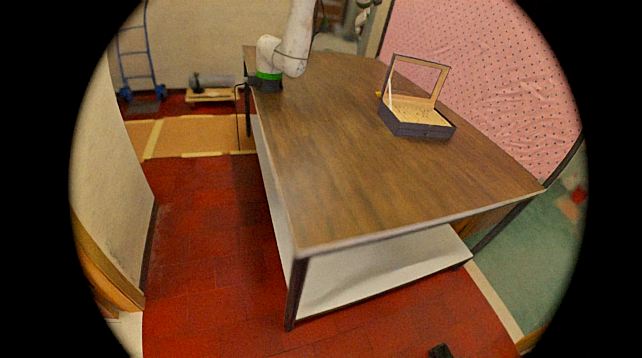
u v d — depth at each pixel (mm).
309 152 830
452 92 1486
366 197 713
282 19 2544
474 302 1417
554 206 2494
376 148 939
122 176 1033
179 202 1563
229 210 1603
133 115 2215
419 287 1441
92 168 764
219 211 1580
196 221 1484
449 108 1520
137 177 1215
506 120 1176
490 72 1216
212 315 1104
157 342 945
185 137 2097
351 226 618
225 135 2233
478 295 1460
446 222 777
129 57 2197
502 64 1140
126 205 1048
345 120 1070
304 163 779
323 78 1447
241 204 1662
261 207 1677
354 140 953
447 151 1045
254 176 1897
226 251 1378
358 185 748
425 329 1247
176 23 2180
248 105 2057
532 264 1743
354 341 1146
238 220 1558
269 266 1365
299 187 690
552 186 2867
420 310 1328
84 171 702
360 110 1187
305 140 883
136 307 977
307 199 660
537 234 2042
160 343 946
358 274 1186
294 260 633
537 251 1868
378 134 1031
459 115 1461
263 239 1490
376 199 715
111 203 902
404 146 996
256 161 2040
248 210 1635
